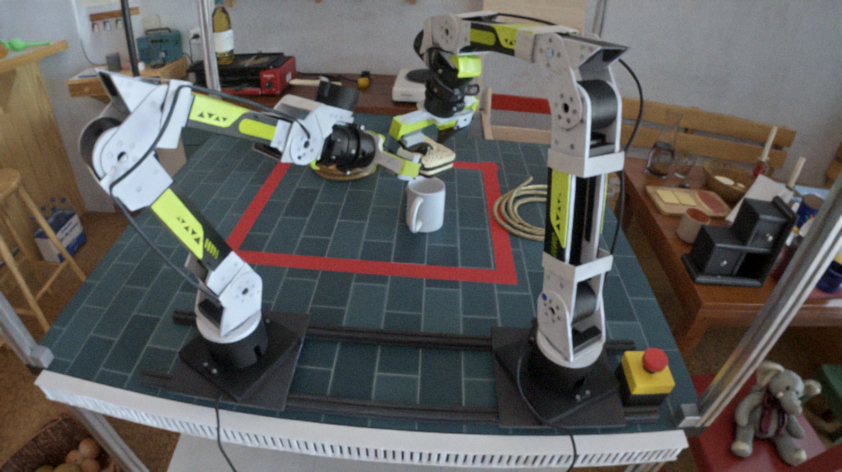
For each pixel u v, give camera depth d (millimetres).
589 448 587
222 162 1210
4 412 1339
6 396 1393
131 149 377
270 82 1624
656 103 1884
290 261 883
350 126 678
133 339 691
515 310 803
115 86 349
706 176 1455
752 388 1105
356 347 720
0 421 1309
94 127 367
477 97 1855
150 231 939
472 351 725
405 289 836
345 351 712
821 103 1810
